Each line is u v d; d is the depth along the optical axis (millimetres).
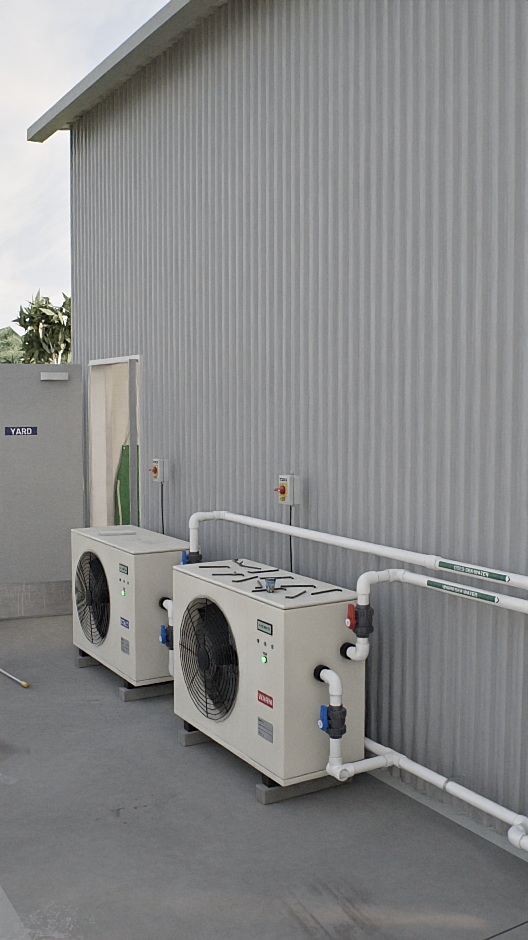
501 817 3402
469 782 3820
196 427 5947
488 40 3585
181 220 5997
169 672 5368
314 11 4591
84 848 3566
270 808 3933
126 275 6838
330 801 4002
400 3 4008
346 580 4577
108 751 4582
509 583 3374
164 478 6098
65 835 3674
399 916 3081
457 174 3771
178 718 5072
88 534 5877
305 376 4802
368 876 3352
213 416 5717
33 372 7304
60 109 6989
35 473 7364
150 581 5268
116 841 3627
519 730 3564
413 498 4095
